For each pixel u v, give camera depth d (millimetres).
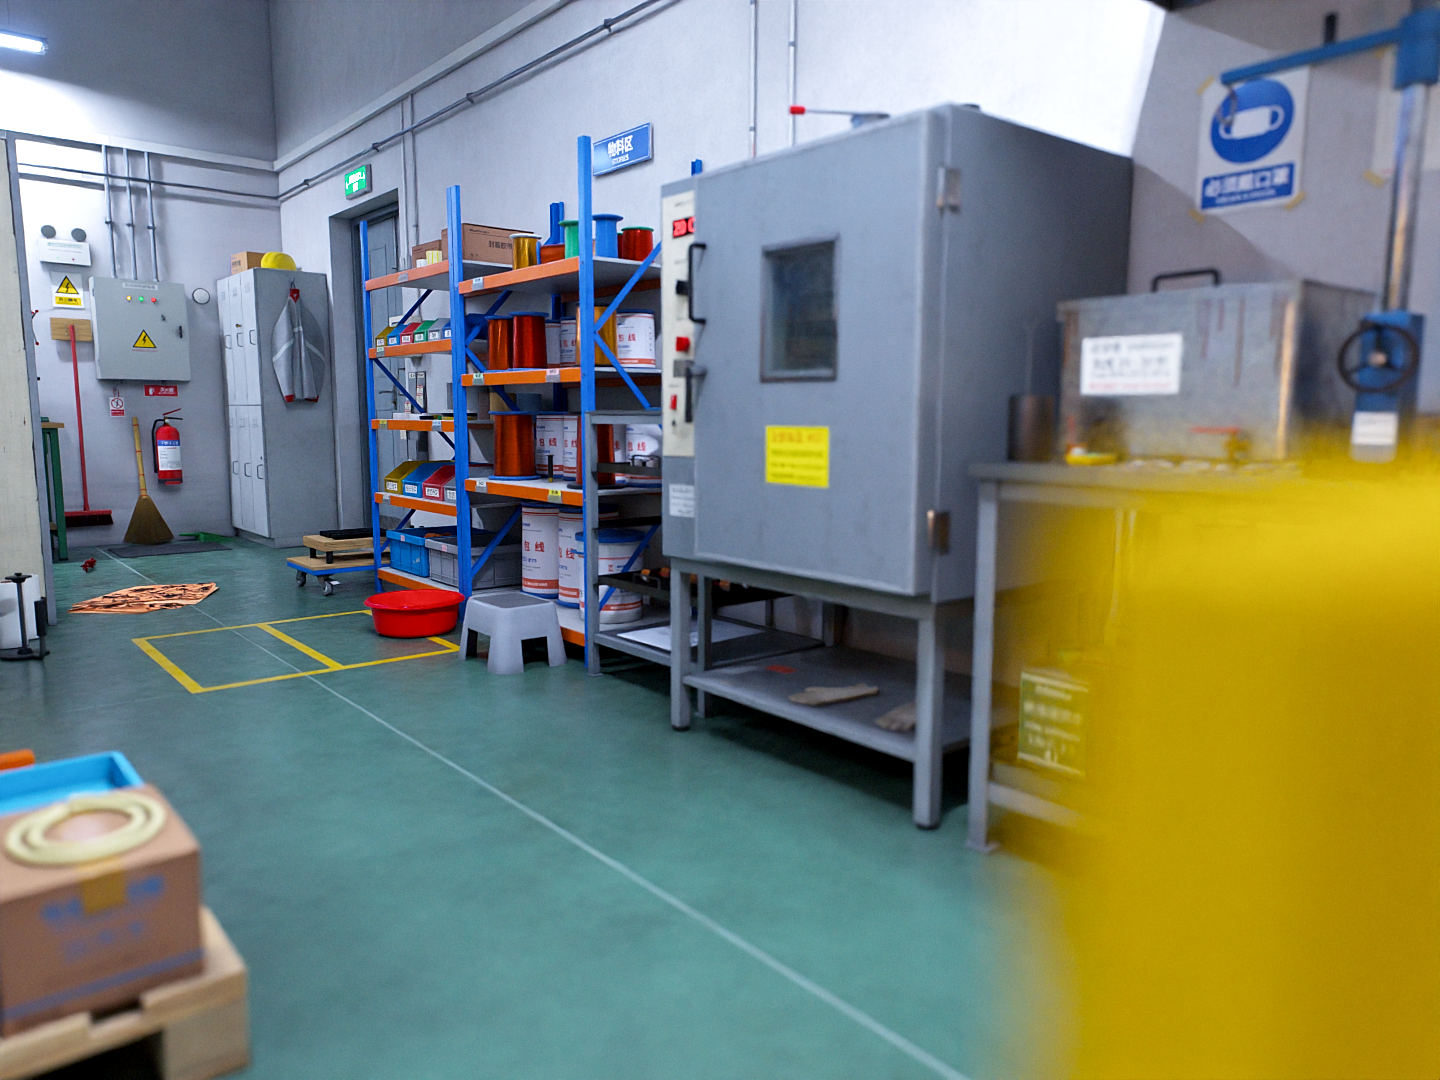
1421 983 97
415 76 5313
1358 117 2059
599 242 3527
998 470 1948
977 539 2158
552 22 4332
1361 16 2044
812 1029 1478
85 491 6612
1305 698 106
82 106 6489
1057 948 131
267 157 7201
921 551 2045
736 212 2361
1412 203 1749
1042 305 2227
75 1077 1379
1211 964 115
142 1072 1388
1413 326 1757
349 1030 1476
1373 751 102
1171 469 1745
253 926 1773
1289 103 2151
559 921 1786
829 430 2183
